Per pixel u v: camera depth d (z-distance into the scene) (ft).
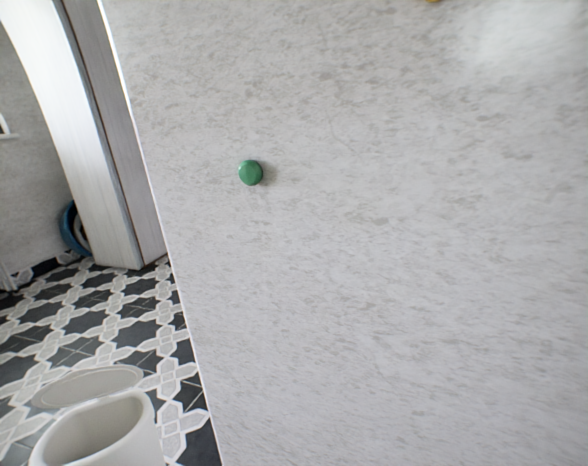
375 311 1.350
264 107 1.246
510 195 1.026
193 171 1.479
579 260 1.016
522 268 1.082
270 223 1.410
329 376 1.565
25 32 7.673
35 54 7.793
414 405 1.428
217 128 1.357
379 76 1.059
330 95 1.137
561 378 1.154
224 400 1.950
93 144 8.060
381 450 1.590
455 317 1.225
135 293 7.935
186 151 1.458
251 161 1.317
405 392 1.424
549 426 1.228
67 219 9.390
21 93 9.073
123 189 8.512
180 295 1.801
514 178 1.007
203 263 1.648
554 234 1.016
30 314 7.683
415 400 1.418
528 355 1.168
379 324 1.363
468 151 1.031
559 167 0.958
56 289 8.655
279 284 1.501
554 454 1.258
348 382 1.531
